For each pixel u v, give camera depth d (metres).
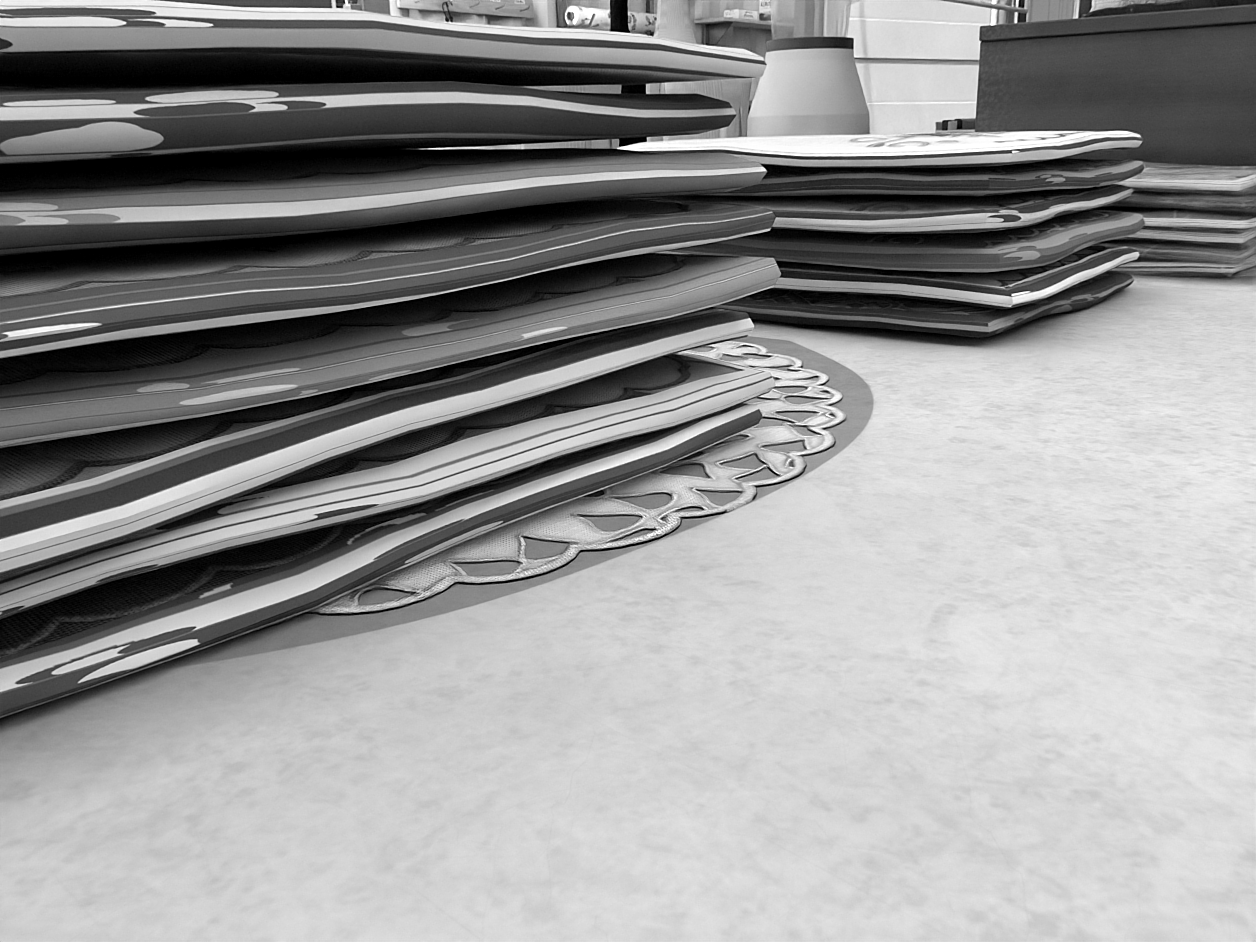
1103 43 1.087
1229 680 0.243
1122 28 1.070
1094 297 0.715
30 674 0.237
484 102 0.311
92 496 0.239
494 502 0.330
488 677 0.252
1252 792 0.203
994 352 0.591
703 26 7.300
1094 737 0.222
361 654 0.265
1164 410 0.467
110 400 0.242
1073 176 0.668
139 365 0.258
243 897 0.181
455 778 0.213
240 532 0.265
